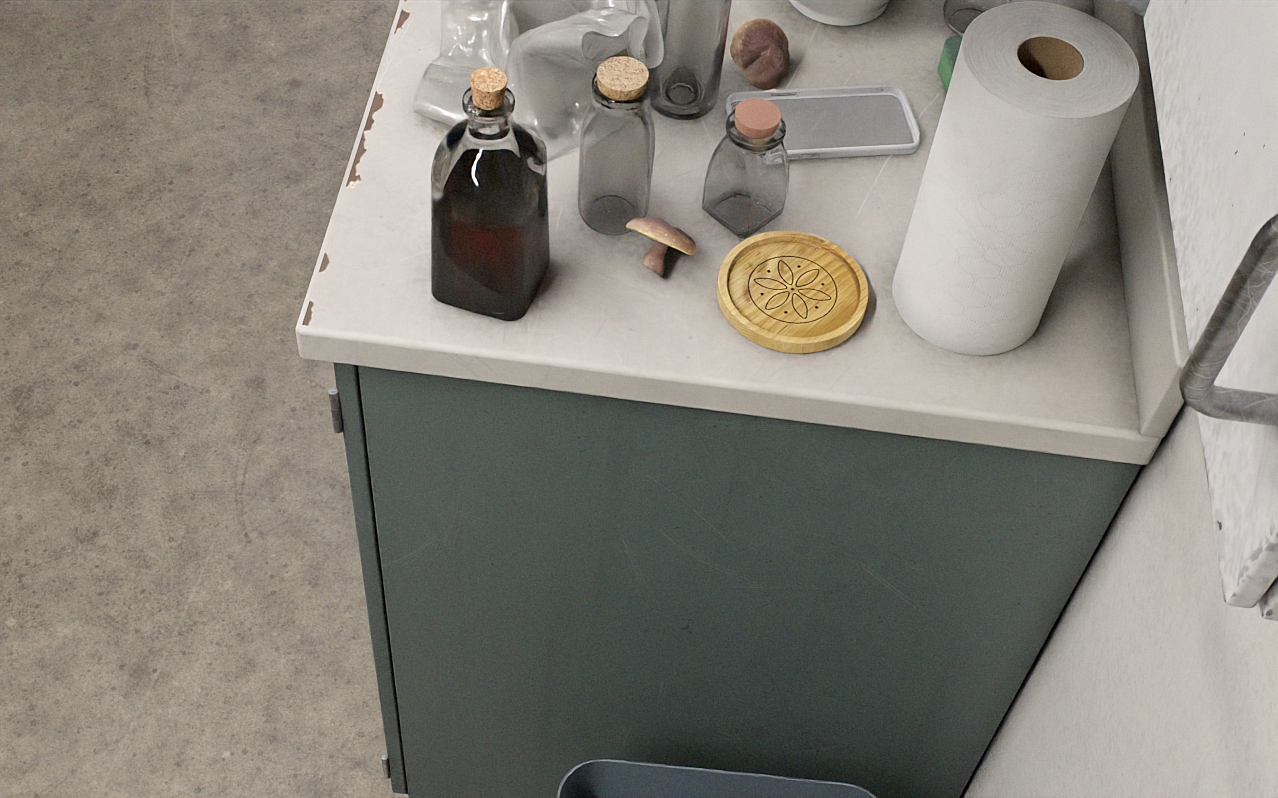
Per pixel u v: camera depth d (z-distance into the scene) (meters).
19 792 1.857
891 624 1.360
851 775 1.598
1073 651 1.284
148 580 2.039
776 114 1.138
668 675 1.479
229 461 2.159
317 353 1.142
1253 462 0.563
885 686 1.447
